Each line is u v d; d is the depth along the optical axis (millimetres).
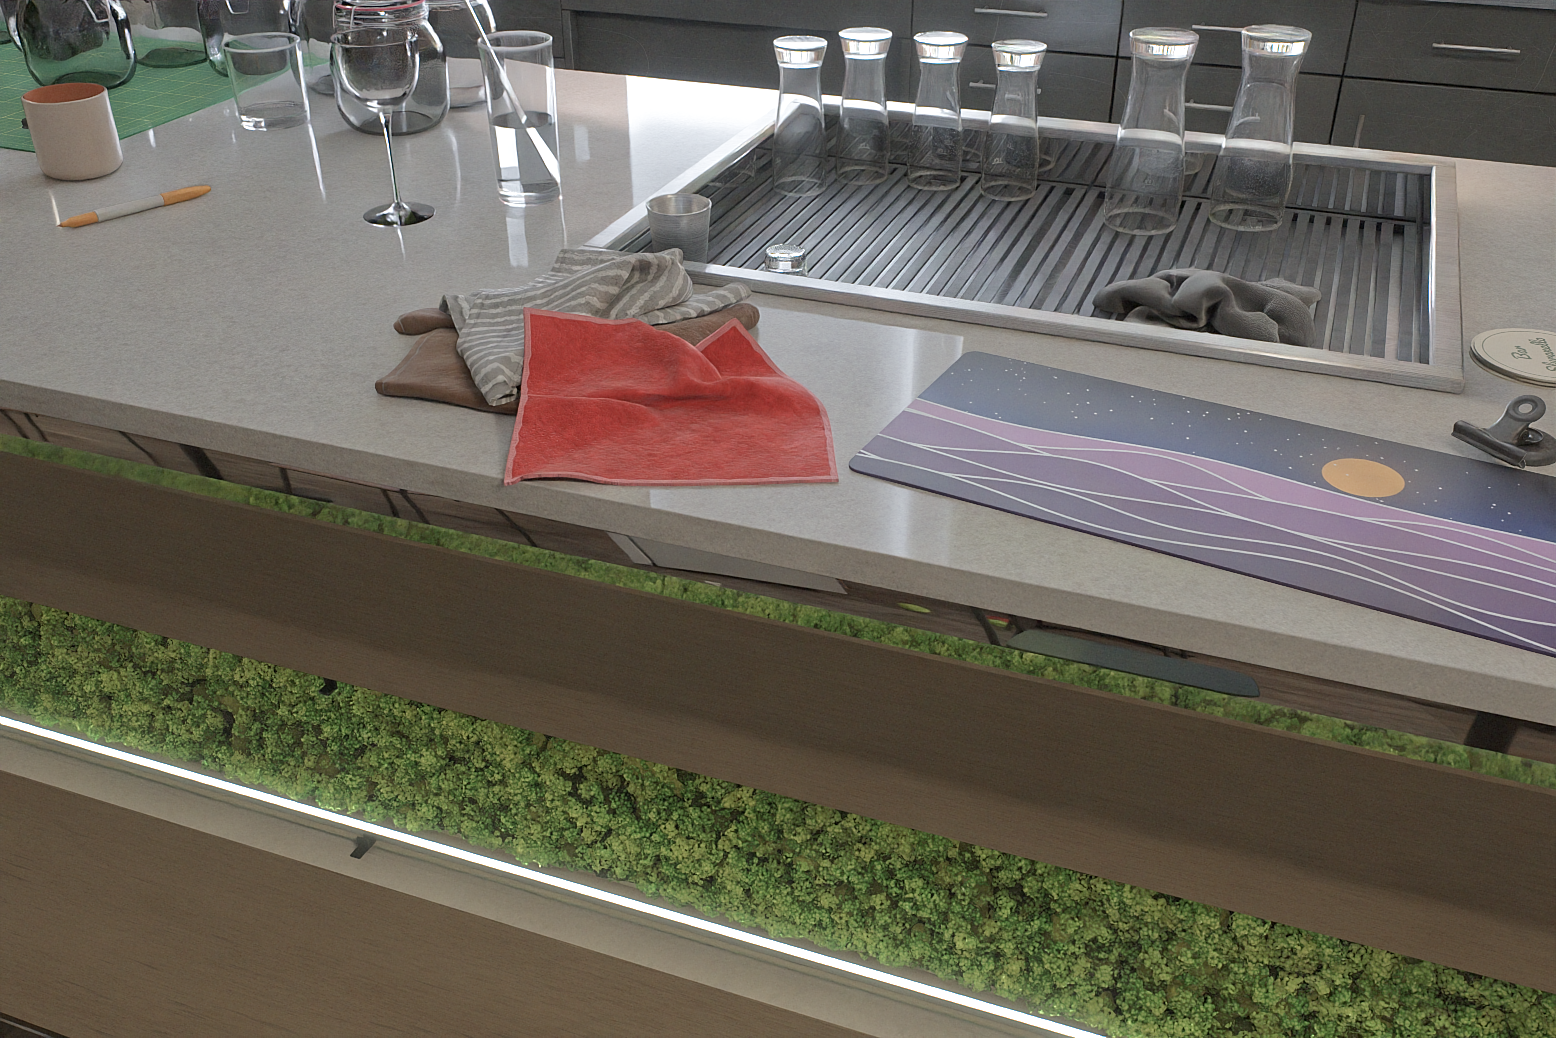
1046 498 922
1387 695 811
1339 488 932
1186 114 2554
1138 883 1136
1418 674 785
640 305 1085
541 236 1334
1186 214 1521
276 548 1241
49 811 1641
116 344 1133
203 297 1213
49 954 1682
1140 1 2489
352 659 1334
